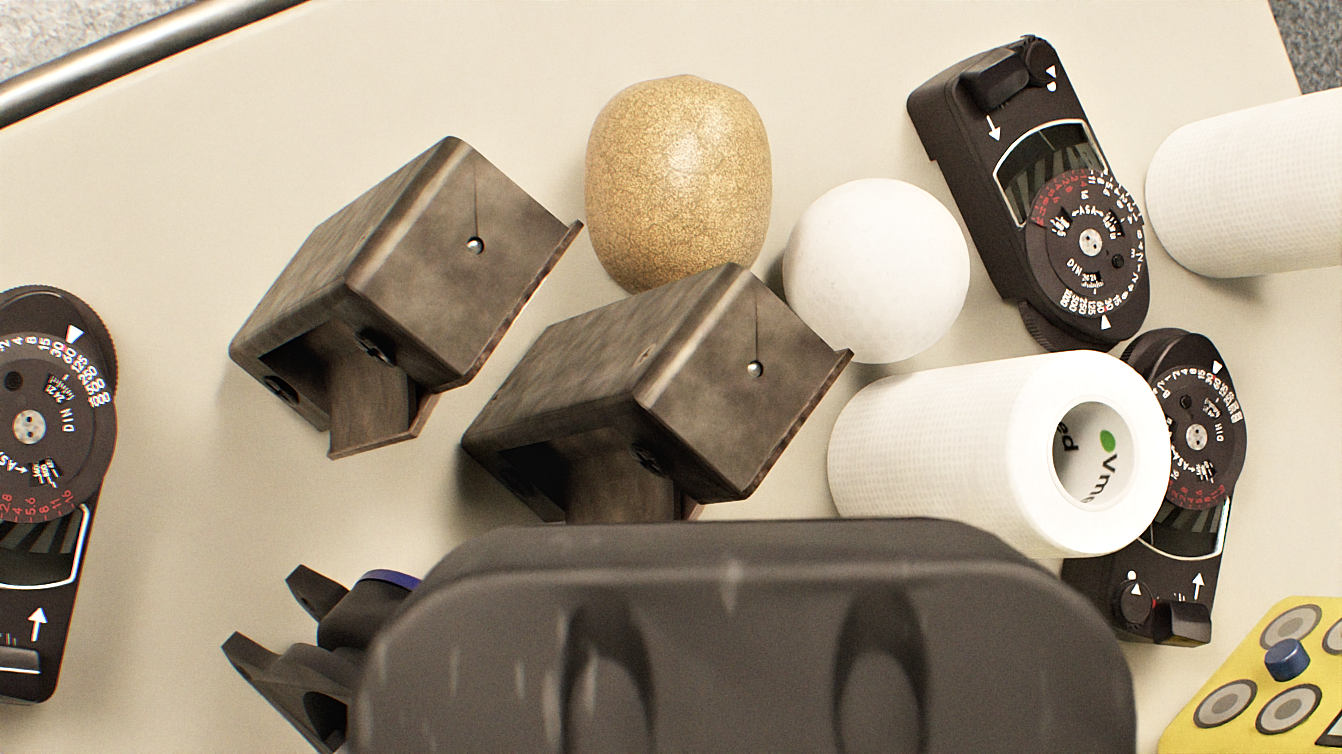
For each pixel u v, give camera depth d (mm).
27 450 364
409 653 117
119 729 396
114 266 395
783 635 120
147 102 398
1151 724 549
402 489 433
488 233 339
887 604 122
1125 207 515
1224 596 564
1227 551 564
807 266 460
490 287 339
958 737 123
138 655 399
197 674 406
